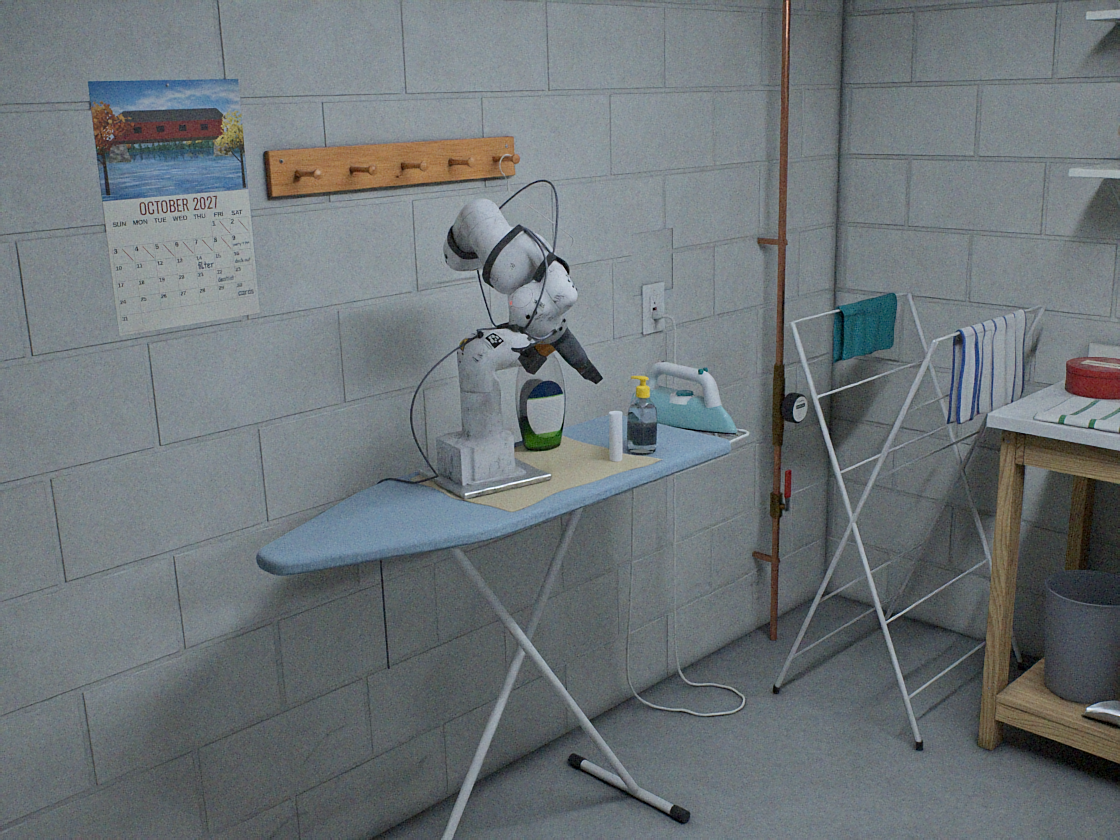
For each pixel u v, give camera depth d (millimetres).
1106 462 2590
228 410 2225
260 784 2421
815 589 3866
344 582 2488
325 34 2236
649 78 2892
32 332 1941
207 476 2217
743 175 3223
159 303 2091
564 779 2879
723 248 3215
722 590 3486
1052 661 2881
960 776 2839
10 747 2032
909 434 3563
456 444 2288
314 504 2401
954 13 3196
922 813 2699
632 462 2437
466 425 2306
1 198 1871
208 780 2330
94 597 2097
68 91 1917
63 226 1948
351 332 2395
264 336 2253
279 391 2297
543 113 2664
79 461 2035
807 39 3327
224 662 2311
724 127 3130
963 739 3001
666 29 2906
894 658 2957
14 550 1981
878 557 3732
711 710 3182
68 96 1918
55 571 2037
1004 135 3167
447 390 2601
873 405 3632
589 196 2814
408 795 2723
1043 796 2748
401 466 2545
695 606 3403
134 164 2015
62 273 1960
